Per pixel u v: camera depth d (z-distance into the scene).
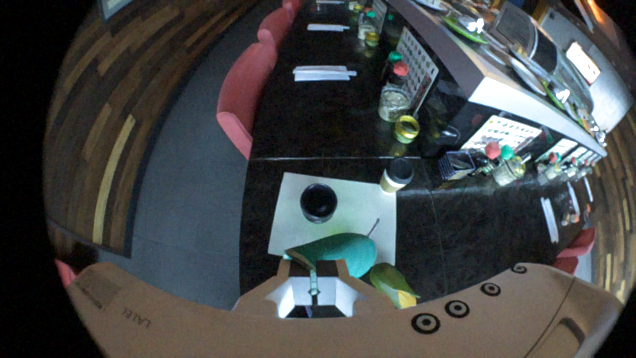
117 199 0.682
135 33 0.519
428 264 0.421
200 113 1.409
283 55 0.738
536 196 0.576
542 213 0.541
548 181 0.638
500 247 0.457
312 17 1.012
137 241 0.793
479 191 0.540
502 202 0.534
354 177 0.506
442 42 0.374
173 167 1.139
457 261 0.430
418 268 0.415
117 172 0.700
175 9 0.882
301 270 0.076
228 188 1.153
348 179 0.501
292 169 0.494
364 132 0.579
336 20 1.011
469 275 0.413
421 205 0.493
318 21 0.977
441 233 0.463
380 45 0.898
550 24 2.296
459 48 0.320
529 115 0.356
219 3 1.666
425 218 0.478
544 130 0.448
